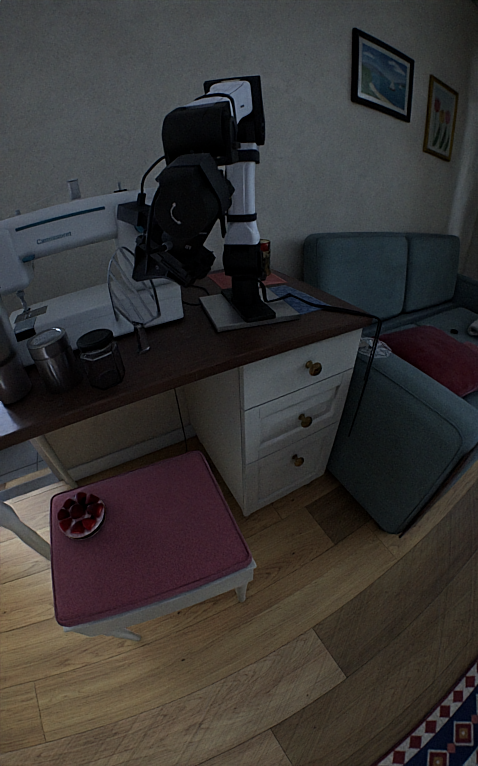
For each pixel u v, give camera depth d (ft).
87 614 1.374
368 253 3.470
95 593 1.461
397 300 4.118
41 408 1.379
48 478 3.882
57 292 2.509
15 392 1.389
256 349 1.733
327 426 2.835
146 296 1.840
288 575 2.851
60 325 1.655
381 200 3.651
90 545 1.713
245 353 1.705
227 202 0.951
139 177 2.261
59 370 1.400
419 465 2.182
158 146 2.155
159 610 1.675
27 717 1.535
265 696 1.898
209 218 0.858
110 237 1.619
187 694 1.920
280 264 3.565
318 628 2.375
